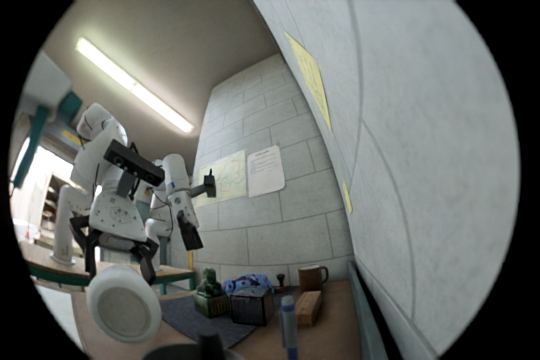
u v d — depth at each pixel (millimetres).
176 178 391
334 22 73
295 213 674
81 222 96
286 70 1173
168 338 121
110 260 1678
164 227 750
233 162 985
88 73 836
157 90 1584
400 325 51
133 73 1226
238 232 767
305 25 140
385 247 127
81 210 293
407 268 70
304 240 605
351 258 483
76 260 221
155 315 70
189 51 1243
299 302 268
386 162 100
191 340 136
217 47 1279
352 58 85
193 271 762
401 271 80
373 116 98
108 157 155
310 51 199
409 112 51
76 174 277
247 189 850
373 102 88
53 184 1652
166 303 269
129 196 218
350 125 177
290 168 779
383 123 85
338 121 242
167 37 1005
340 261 499
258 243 693
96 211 122
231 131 1135
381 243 142
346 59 96
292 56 500
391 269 105
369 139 125
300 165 759
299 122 870
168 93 1679
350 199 368
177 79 1531
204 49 1268
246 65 1544
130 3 438
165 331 140
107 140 192
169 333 138
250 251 693
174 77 1493
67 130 1114
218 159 1073
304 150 782
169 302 281
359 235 313
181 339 130
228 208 859
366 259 246
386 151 95
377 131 101
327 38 106
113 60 928
